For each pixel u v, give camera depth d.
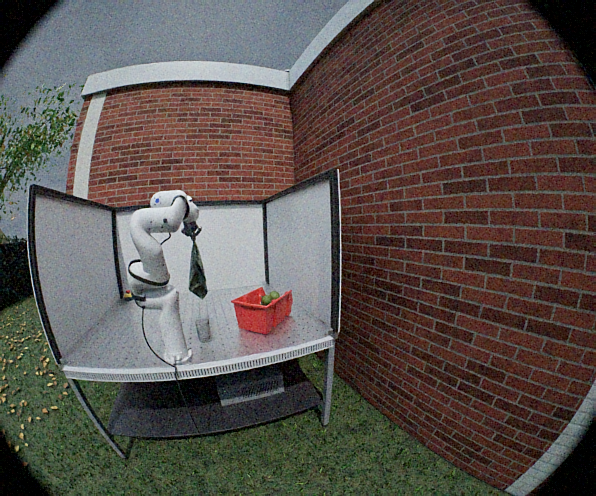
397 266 1.036
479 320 0.606
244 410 0.976
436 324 0.809
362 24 0.845
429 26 0.471
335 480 0.624
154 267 0.593
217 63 1.564
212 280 1.738
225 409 0.968
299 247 1.299
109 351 0.653
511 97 0.325
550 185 0.296
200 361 0.721
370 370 1.231
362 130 1.148
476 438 0.449
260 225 1.873
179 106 1.546
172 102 1.507
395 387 1.015
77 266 0.771
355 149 1.238
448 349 0.733
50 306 0.477
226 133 1.781
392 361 1.058
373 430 0.952
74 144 1.111
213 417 0.890
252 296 1.171
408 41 0.632
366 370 1.268
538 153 0.310
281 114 1.978
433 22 0.436
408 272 0.970
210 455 0.769
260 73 1.770
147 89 1.361
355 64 1.048
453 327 0.722
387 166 1.024
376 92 0.967
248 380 1.073
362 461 0.732
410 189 0.911
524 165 0.381
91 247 0.956
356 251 1.342
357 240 1.325
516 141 0.383
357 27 0.896
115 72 1.097
